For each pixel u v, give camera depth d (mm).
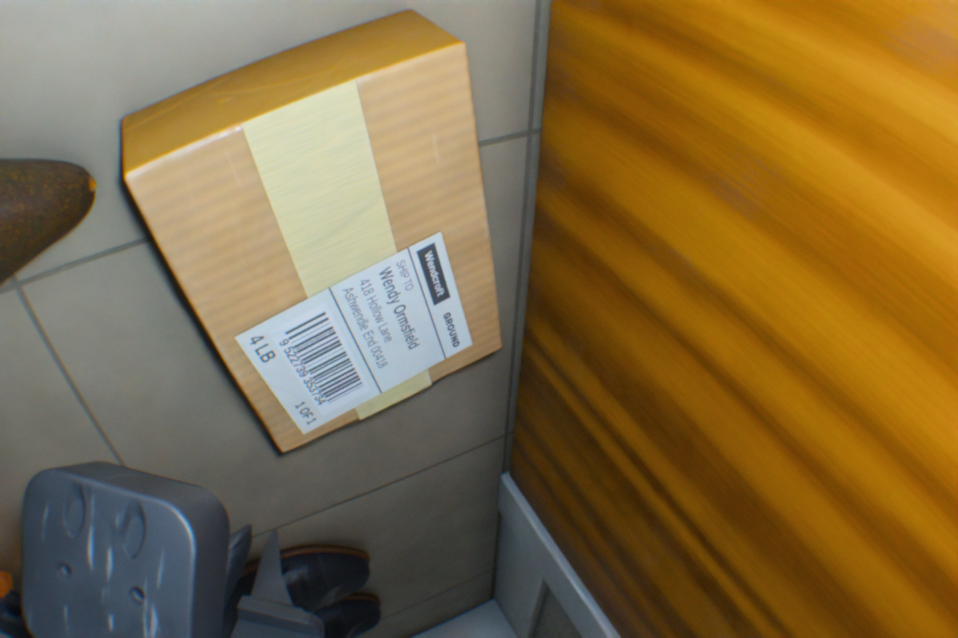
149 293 316
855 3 171
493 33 326
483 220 323
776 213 235
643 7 262
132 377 341
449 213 309
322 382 335
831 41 185
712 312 288
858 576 237
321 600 534
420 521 611
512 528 645
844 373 224
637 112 292
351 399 355
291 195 259
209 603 129
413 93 259
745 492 300
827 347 230
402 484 552
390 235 299
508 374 526
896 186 181
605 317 376
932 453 191
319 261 287
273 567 230
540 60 352
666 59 262
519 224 426
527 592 702
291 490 480
